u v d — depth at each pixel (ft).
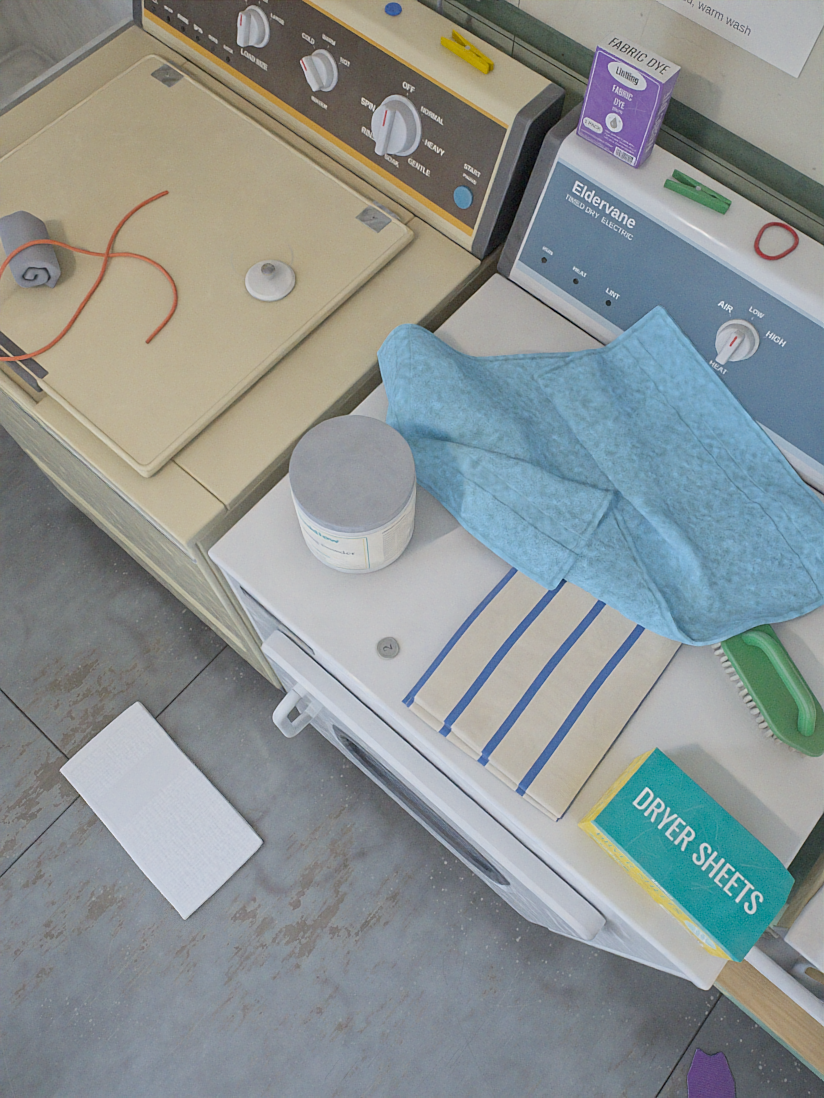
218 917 5.363
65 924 5.336
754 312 2.995
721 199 2.962
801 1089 5.052
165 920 5.352
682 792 2.552
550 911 3.137
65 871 5.454
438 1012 5.179
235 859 5.458
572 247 3.302
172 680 5.936
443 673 2.904
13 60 5.694
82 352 3.332
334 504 2.684
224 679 5.943
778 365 3.044
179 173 3.690
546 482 3.045
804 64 2.812
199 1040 5.105
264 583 3.047
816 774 2.818
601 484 3.200
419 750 3.205
